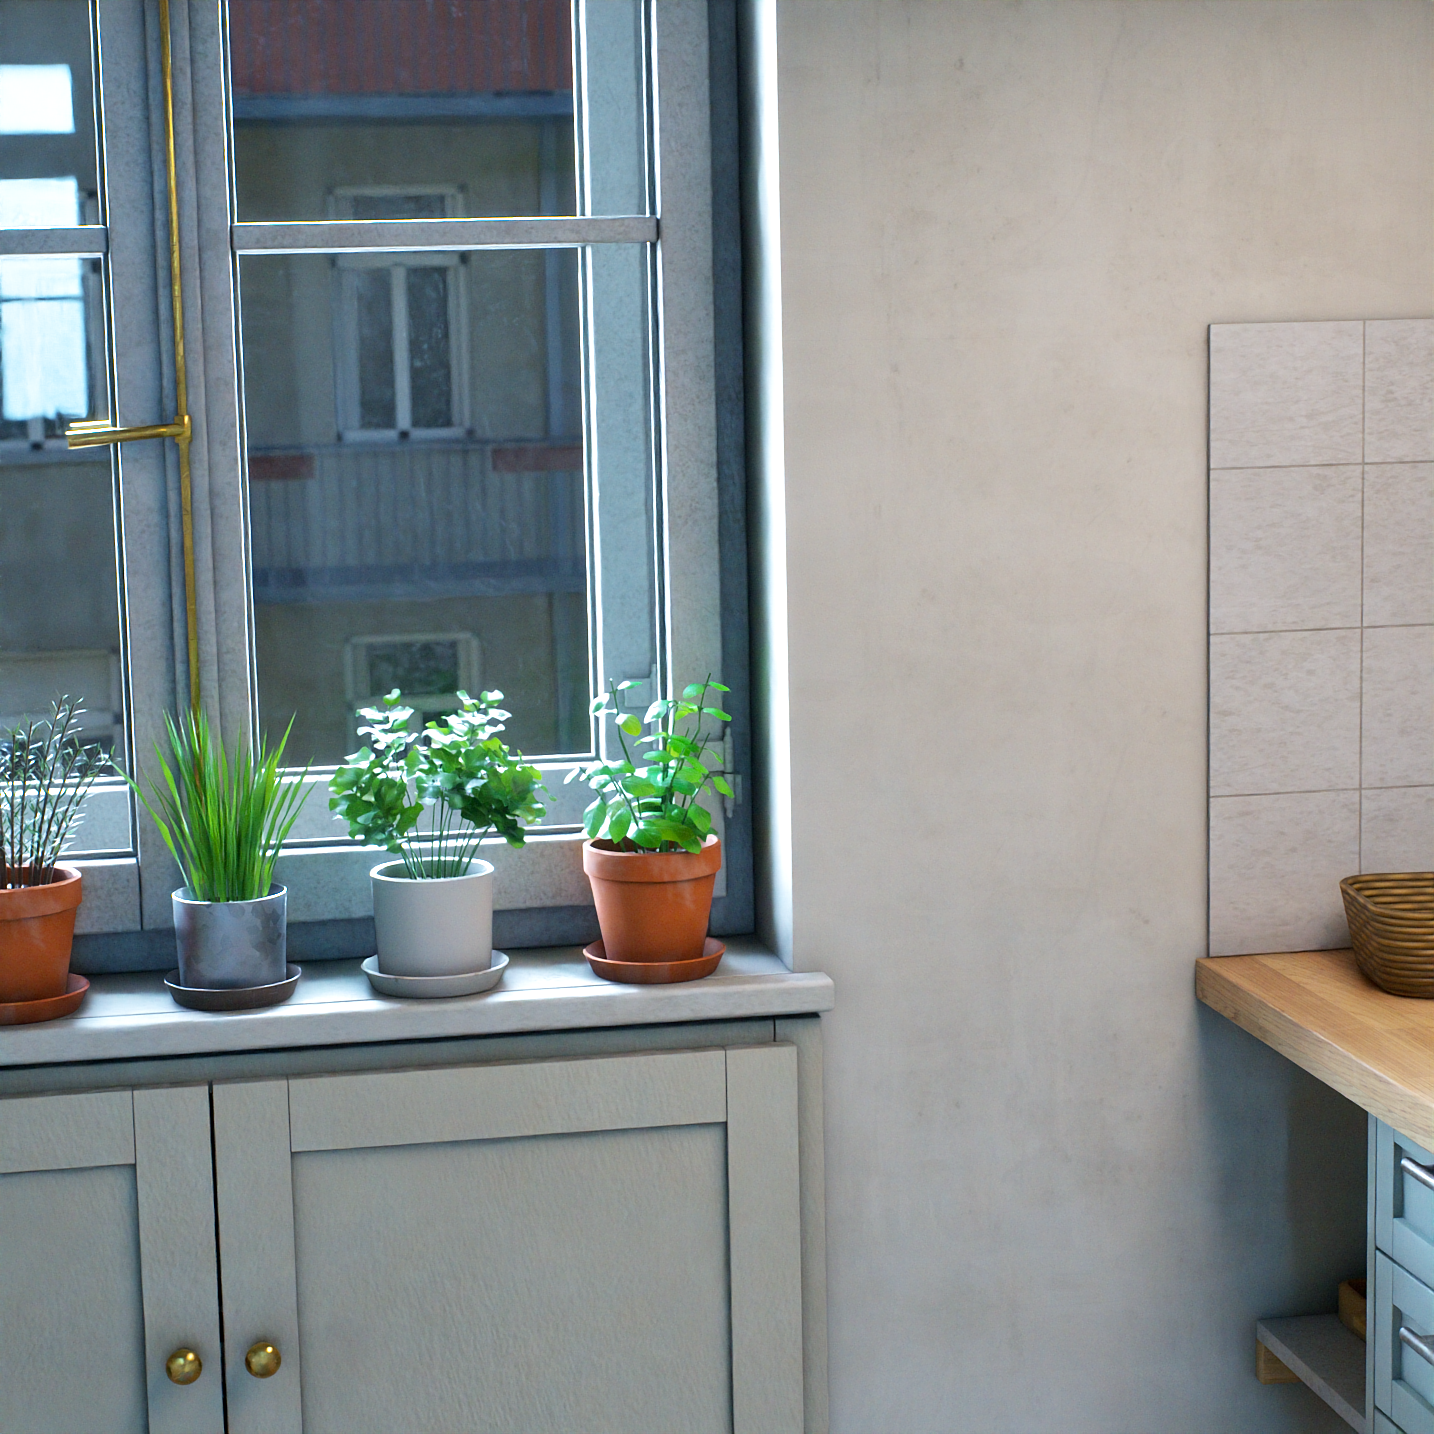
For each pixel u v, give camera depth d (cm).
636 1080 267.8
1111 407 271.4
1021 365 269.4
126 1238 262.4
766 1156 270.8
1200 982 278.4
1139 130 268.5
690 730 281.0
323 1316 266.4
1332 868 280.2
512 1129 266.4
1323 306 273.6
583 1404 271.7
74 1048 258.5
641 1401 272.6
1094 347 270.4
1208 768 277.1
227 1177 262.4
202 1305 263.5
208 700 271.7
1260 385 272.7
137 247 266.4
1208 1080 281.6
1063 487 271.6
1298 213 272.1
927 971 275.4
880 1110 276.3
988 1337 281.2
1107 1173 281.1
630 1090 267.8
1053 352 269.8
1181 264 270.8
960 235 266.9
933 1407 281.1
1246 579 274.9
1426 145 273.3
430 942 265.6
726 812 282.1
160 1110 260.6
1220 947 279.2
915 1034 276.0
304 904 276.8
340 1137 263.7
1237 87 269.5
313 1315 266.2
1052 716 274.2
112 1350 263.4
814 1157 273.9
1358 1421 261.4
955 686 272.3
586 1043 268.7
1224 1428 286.6
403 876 274.1
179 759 262.9
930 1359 280.4
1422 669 279.1
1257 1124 283.1
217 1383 264.7
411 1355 268.3
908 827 273.2
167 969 279.1
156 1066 262.2
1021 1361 282.1
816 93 262.9
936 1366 280.6
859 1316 278.6
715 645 280.4
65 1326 262.4
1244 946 279.6
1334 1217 285.7
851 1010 274.6
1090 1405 283.9
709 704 281.0
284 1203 263.6
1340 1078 246.0
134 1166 261.6
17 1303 261.4
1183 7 267.7
